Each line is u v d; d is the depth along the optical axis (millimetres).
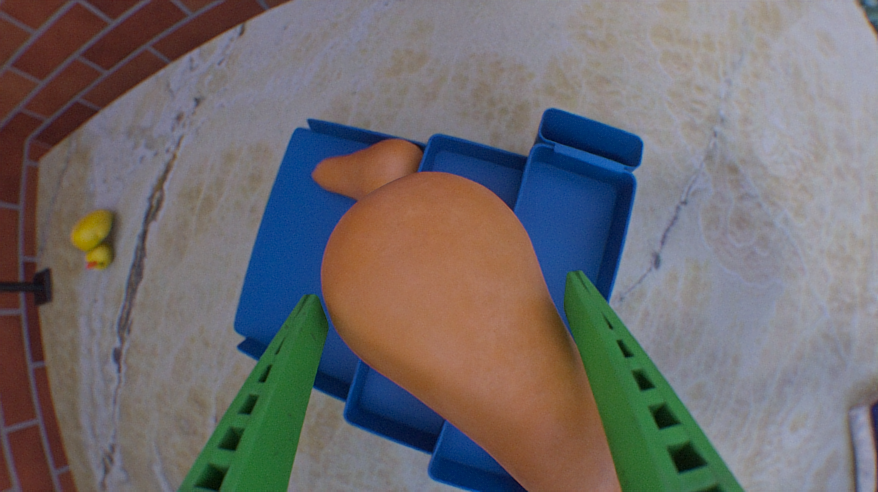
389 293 84
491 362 81
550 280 250
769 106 310
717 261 305
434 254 85
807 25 308
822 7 306
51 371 415
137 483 367
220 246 380
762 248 298
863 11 859
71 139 460
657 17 340
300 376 82
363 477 330
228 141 395
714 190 313
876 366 251
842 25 299
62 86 439
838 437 251
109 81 490
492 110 354
